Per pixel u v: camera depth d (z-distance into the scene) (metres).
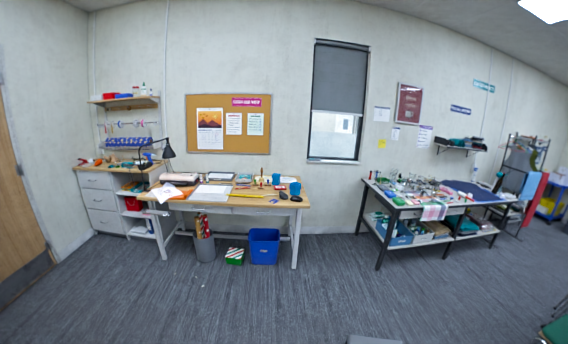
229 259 1.821
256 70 1.850
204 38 1.715
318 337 1.157
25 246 1.039
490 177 2.367
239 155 2.101
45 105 1.236
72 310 0.991
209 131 1.991
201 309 1.311
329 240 2.305
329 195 2.292
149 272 1.571
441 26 1.723
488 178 2.382
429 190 1.910
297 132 2.058
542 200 2.491
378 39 1.784
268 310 1.374
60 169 1.469
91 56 1.636
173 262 1.755
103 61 1.673
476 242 2.078
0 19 0.702
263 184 1.887
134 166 1.771
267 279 1.694
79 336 0.841
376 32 1.760
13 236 0.947
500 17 1.179
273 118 2.004
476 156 2.238
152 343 0.967
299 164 2.163
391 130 2.092
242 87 1.893
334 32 1.758
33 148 1.159
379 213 2.155
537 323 0.889
